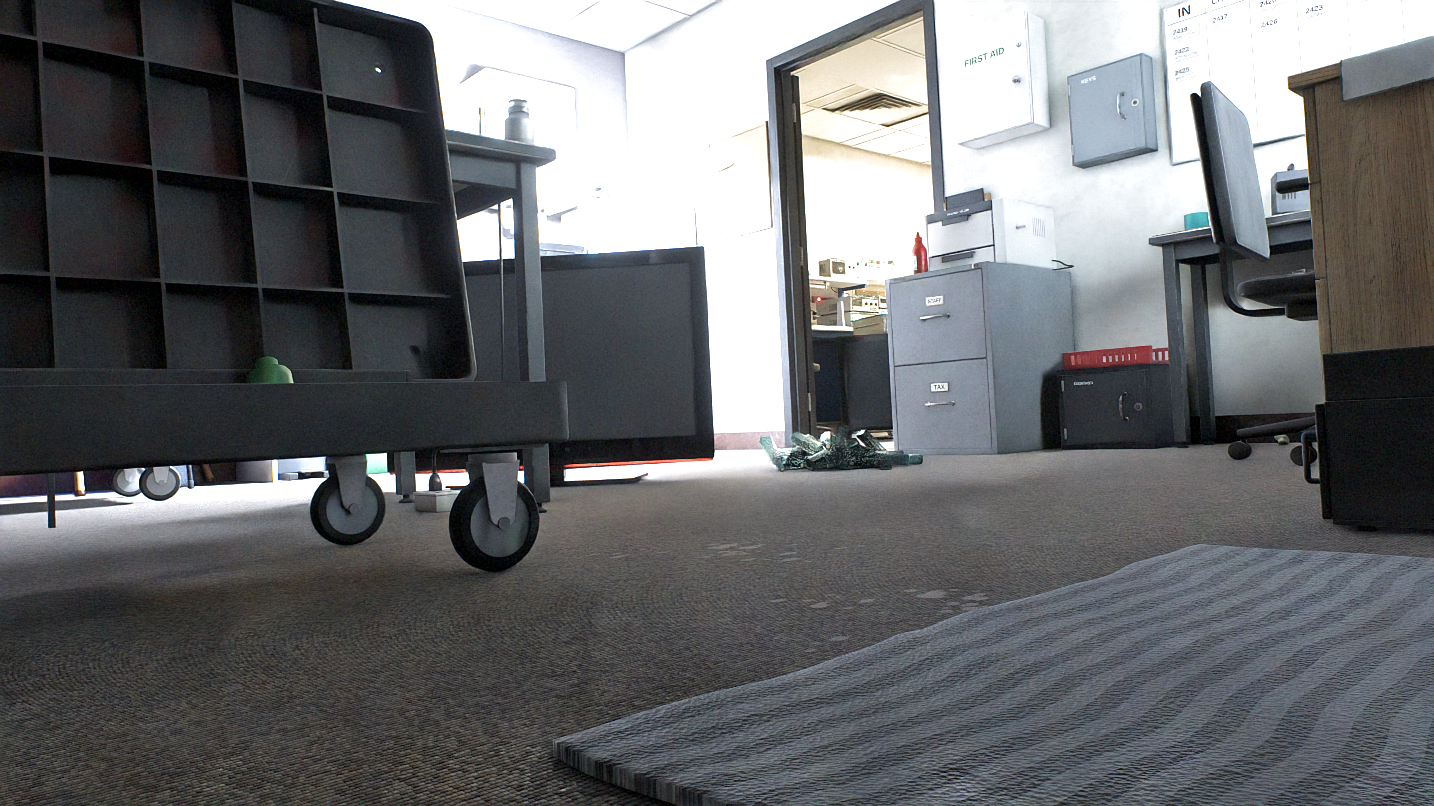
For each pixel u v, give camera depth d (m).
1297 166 3.267
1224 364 3.453
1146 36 3.644
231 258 1.350
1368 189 1.616
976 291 3.510
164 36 1.364
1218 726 0.481
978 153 4.202
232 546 1.603
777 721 0.521
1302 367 3.265
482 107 5.139
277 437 0.951
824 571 1.052
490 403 1.110
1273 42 3.304
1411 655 0.591
